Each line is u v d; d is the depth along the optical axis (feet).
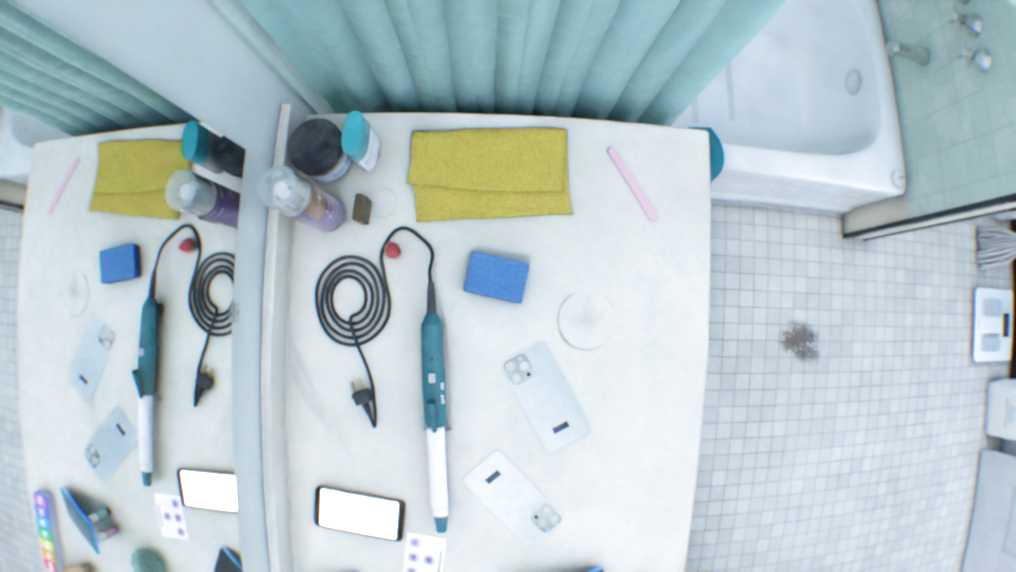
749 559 5.434
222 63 1.902
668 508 2.686
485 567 2.679
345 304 2.729
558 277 2.729
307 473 2.700
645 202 2.732
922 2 3.624
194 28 1.642
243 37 2.025
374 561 2.682
